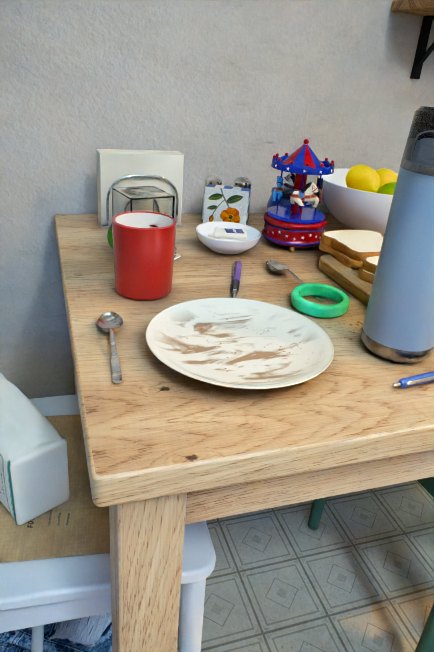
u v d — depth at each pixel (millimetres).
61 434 873
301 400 498
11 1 833
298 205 901
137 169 911
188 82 968
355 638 1080
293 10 967
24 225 992
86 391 483
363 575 1217
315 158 862
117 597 486
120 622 498
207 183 982
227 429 450
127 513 437
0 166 934
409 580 1215
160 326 577
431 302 537
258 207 1123
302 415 477
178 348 551
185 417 460
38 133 929
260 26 962
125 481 395
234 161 1062
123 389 491
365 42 1035
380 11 1017
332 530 1329
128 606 491
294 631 1083
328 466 458
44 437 687
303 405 491
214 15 931
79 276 725
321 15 987
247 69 989
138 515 442
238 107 1016
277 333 603
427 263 518
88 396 476
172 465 405
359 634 1088
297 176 882
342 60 1037
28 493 681
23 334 1089
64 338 1121
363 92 1080
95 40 892
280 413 477
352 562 1247
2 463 661
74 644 1009
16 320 1071
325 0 977
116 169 898
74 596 632
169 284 682
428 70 1102
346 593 1171
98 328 594
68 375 1164
